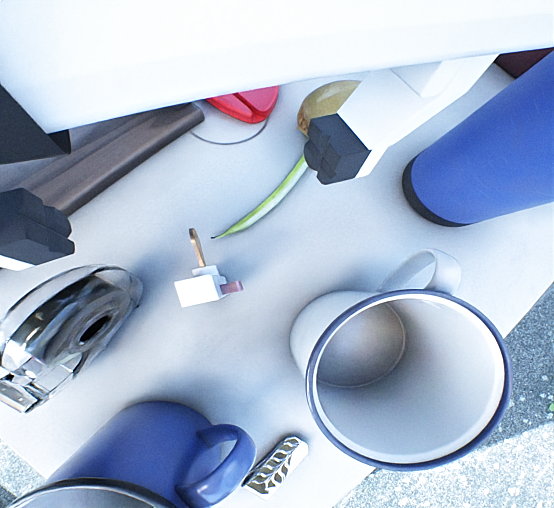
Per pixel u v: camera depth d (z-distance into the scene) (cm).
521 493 85.4
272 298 17.9
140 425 13.1
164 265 17.8
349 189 19.3
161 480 9.9
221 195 18.7
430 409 12.3
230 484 9.8
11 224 5.4
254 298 17.8
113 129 17.5
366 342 17.5
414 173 17.7
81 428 15.9
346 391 16.3
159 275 17.6
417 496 83.3
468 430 10.1
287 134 19.7
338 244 18.7
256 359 17.2
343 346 17.4
